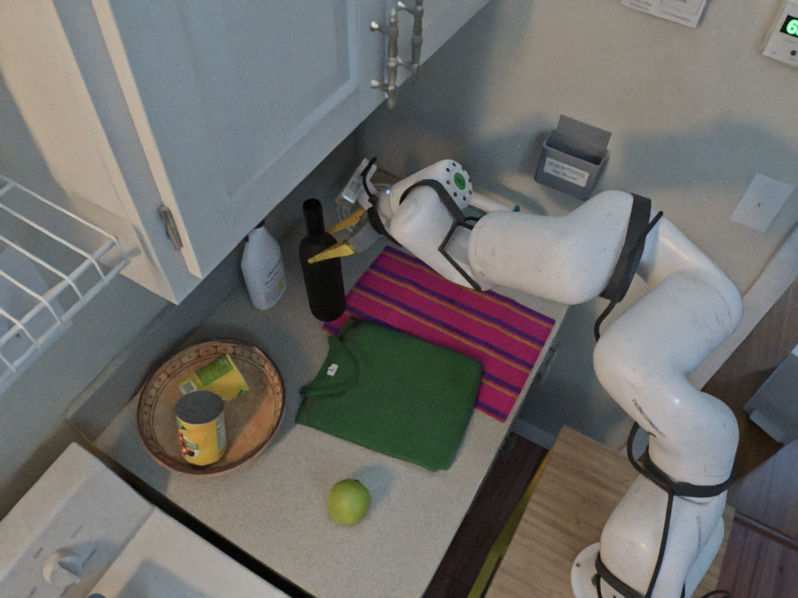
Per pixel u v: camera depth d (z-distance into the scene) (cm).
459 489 98.6
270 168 60.6
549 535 95.5
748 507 188.9
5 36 39.7
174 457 97.9
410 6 68.3
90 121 42.2
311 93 61.9
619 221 56.9
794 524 185.3
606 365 52.1
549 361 129.5
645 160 107.9
